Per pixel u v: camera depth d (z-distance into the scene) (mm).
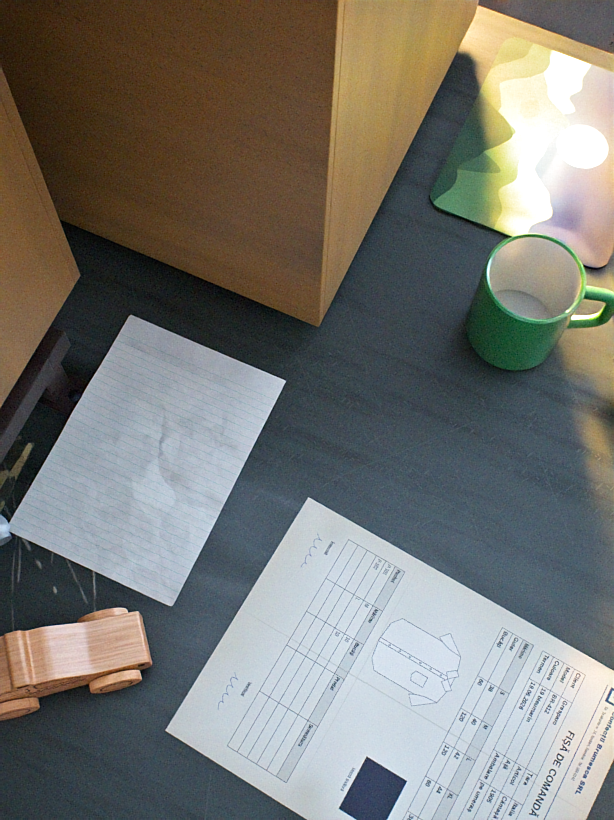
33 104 764
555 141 983
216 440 874
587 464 873
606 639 821
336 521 850
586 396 895
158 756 784
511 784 780
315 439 877
